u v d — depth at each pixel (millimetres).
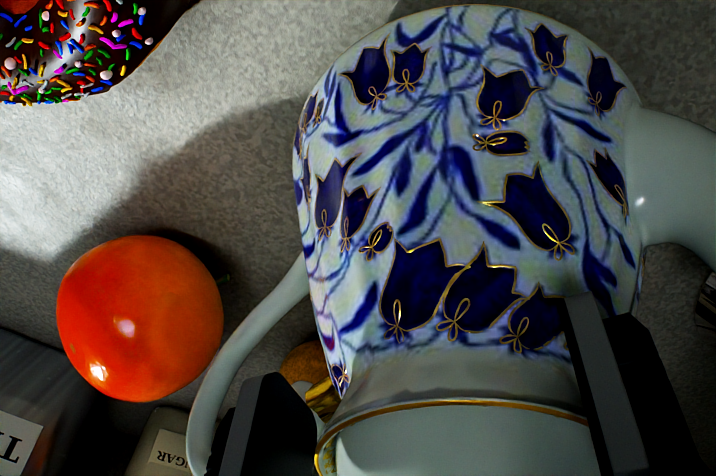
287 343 333
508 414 103
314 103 179
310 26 196
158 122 233
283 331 325
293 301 204
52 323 356
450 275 120
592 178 135
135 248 239
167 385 238
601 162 140
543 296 118
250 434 106
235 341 197
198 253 288
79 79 171
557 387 105
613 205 136
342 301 137
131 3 150
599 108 148
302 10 192
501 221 124
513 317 116
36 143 250
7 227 294
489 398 100
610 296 127
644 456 72
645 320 281
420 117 143
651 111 157
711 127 201
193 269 248
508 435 101
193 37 204
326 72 178
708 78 188
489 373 106
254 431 107
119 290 224
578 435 105
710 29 176
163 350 228
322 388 161
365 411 109
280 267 287
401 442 106
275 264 286
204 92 221
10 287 335
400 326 122
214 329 250
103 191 266
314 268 156
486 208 126
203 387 187
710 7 171
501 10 157
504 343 114
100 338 222
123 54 166
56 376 363
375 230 135
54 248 301
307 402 160
